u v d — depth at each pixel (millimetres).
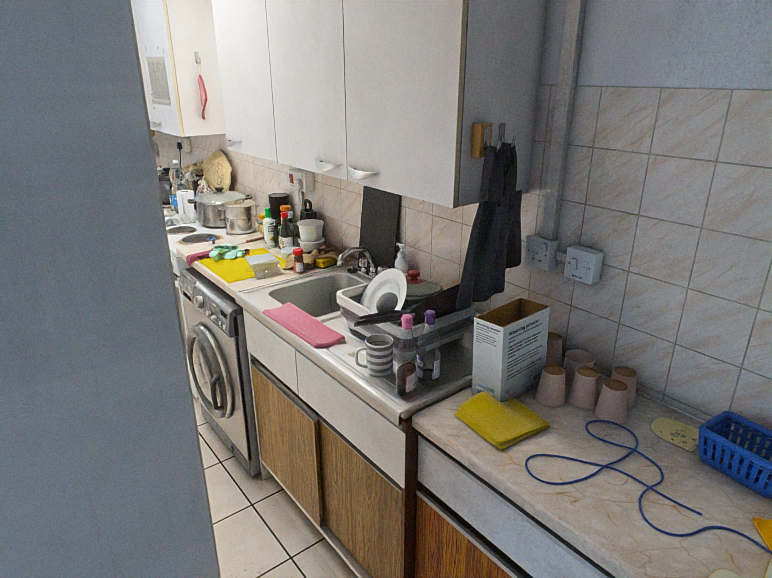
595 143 1403
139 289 518
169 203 3737
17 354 469
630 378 1376
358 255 2342
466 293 1455
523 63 1432
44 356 483
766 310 1179
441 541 1440
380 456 1519
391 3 1434
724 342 1263
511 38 1378
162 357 553
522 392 1445
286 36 1886
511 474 1170
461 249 1889
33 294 463
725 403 1294
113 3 437
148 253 513
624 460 1212
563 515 1062
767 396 1217
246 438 2338
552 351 1571
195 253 2523
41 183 443
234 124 2399
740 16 1095
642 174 1325
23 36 408
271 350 1980
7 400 475
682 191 1260
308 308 2245
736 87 1129
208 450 2612
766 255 1154
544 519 1080
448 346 1692
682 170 1249
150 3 2891
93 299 494
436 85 1373
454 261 1931
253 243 2674
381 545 1702
